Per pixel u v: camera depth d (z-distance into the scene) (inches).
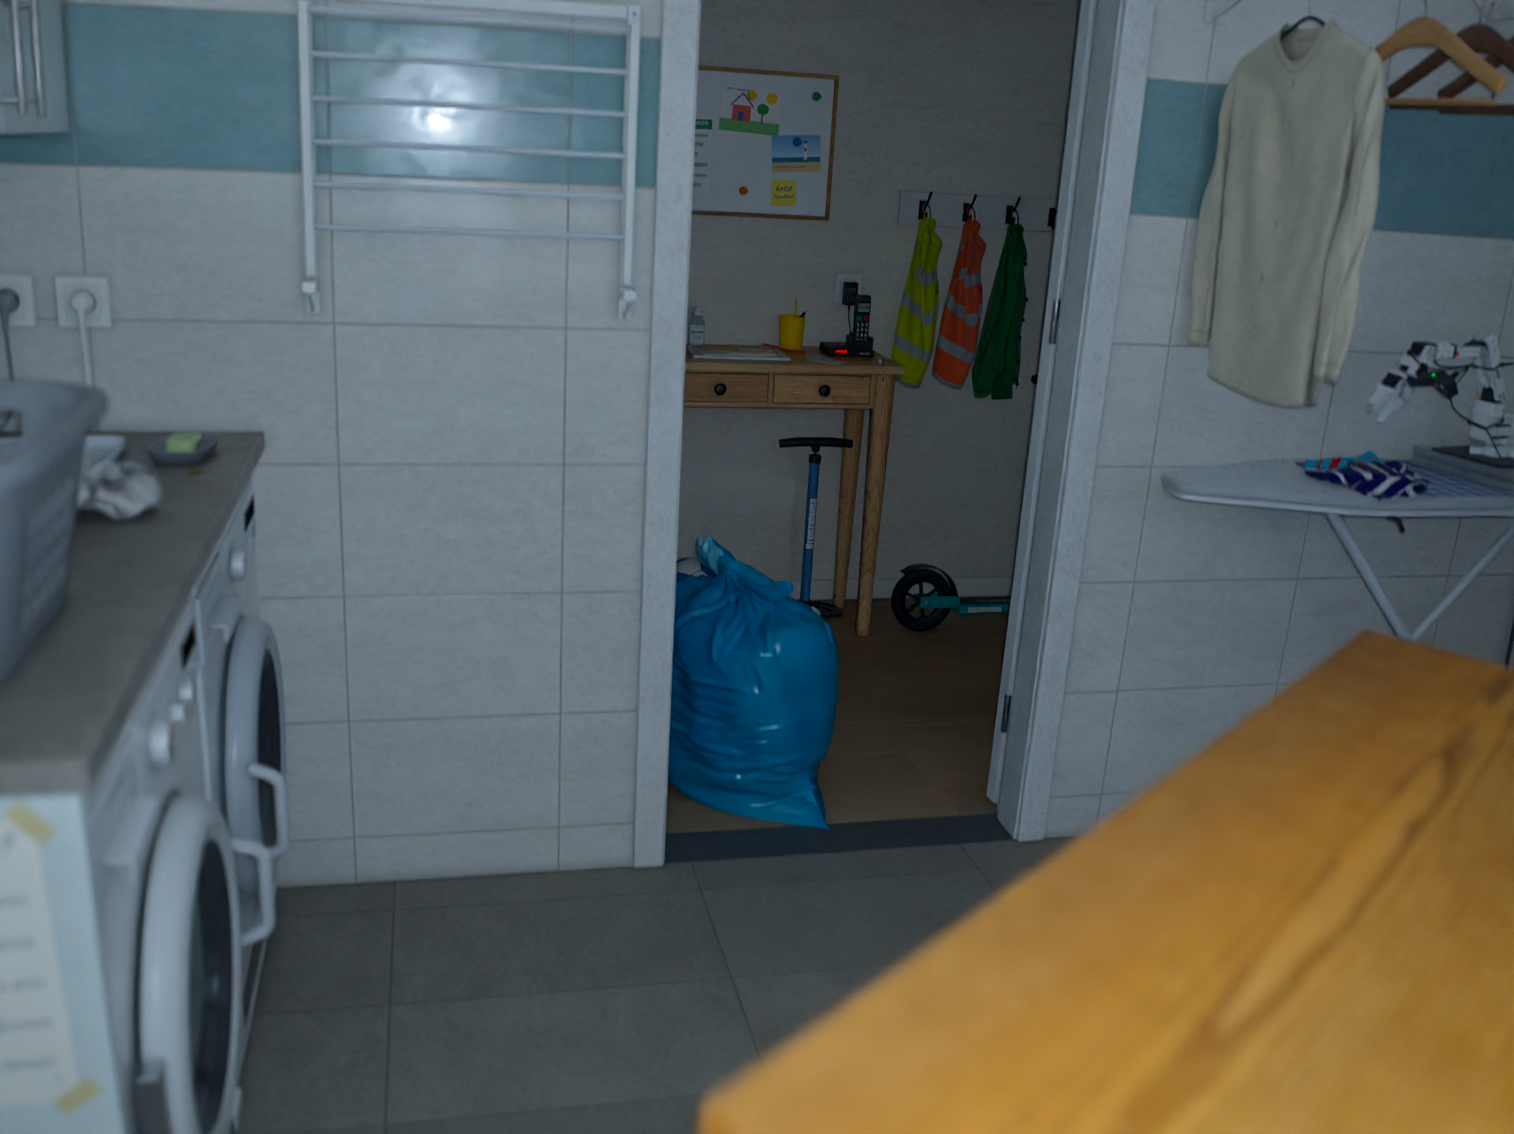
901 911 104.17
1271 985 30.71
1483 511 98.98
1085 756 115.02
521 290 92.25
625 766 105.46
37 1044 46.86
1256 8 97.58
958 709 142.66
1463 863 36.73
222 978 67.70
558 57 88.03
